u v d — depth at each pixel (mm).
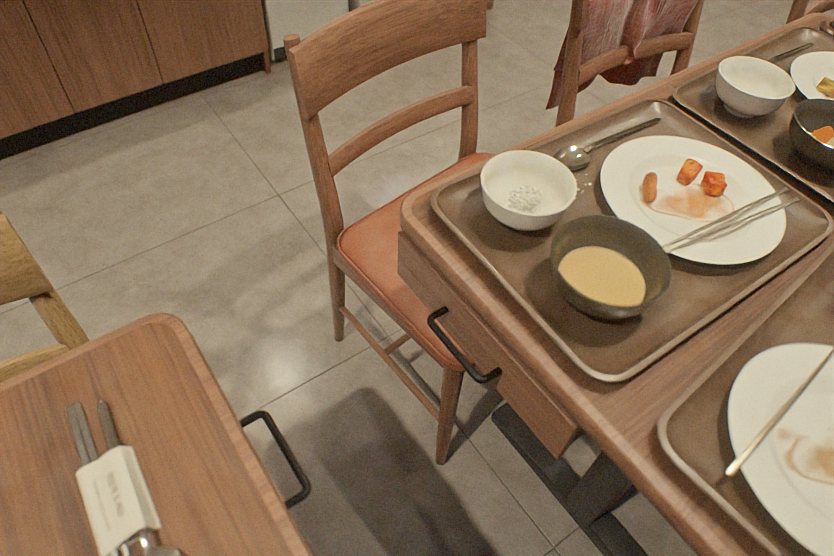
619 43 1226
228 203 1722
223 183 1775
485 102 2083
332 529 1158
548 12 2527
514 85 2158
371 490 1211
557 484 1183
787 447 518
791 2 2714
